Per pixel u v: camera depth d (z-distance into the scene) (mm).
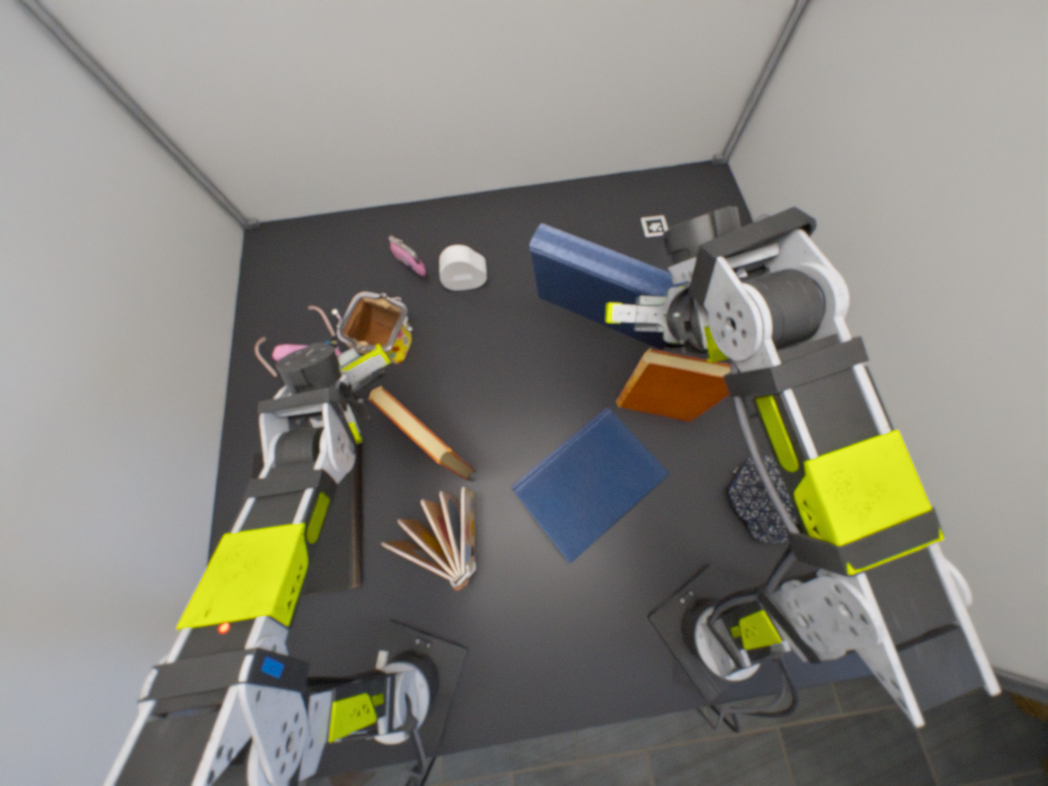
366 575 681
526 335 828
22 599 443
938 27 501
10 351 467
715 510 705
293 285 882
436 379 799
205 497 710
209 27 598
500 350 818
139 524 586
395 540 699
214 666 261
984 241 488
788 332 265
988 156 471
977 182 486
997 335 489
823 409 262
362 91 713
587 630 646
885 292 625
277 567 311
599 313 632
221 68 648
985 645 559
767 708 554
